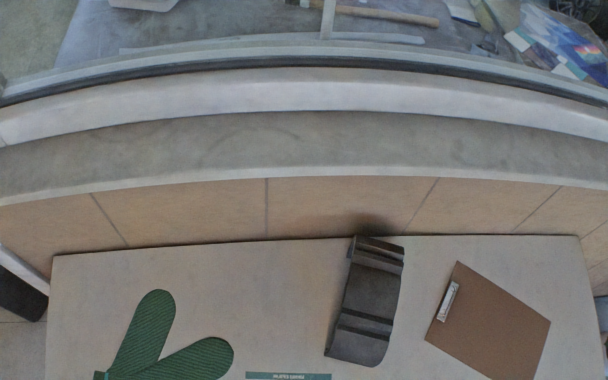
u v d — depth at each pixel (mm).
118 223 657
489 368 680
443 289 726
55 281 730
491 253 748
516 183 574
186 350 691
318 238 765
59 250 735
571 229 742
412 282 730
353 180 576
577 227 732
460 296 719
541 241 757
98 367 685
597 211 654
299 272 735
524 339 694
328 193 609
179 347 697
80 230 666
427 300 720
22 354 1409
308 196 616
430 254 746
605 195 589
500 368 679
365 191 606
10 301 1215
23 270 777
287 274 734
